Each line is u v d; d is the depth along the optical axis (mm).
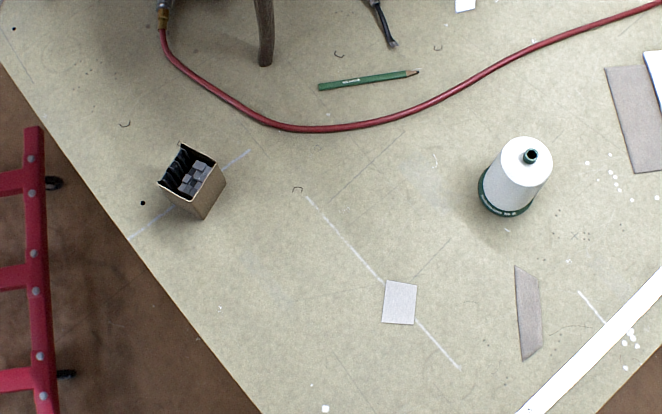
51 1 1170
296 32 1142
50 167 1936
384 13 1153
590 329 983
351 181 1058
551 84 1110
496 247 1024
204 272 1015
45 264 1732
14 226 1881
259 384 963
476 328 986
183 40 1140
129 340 1780
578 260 1016
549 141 1077
